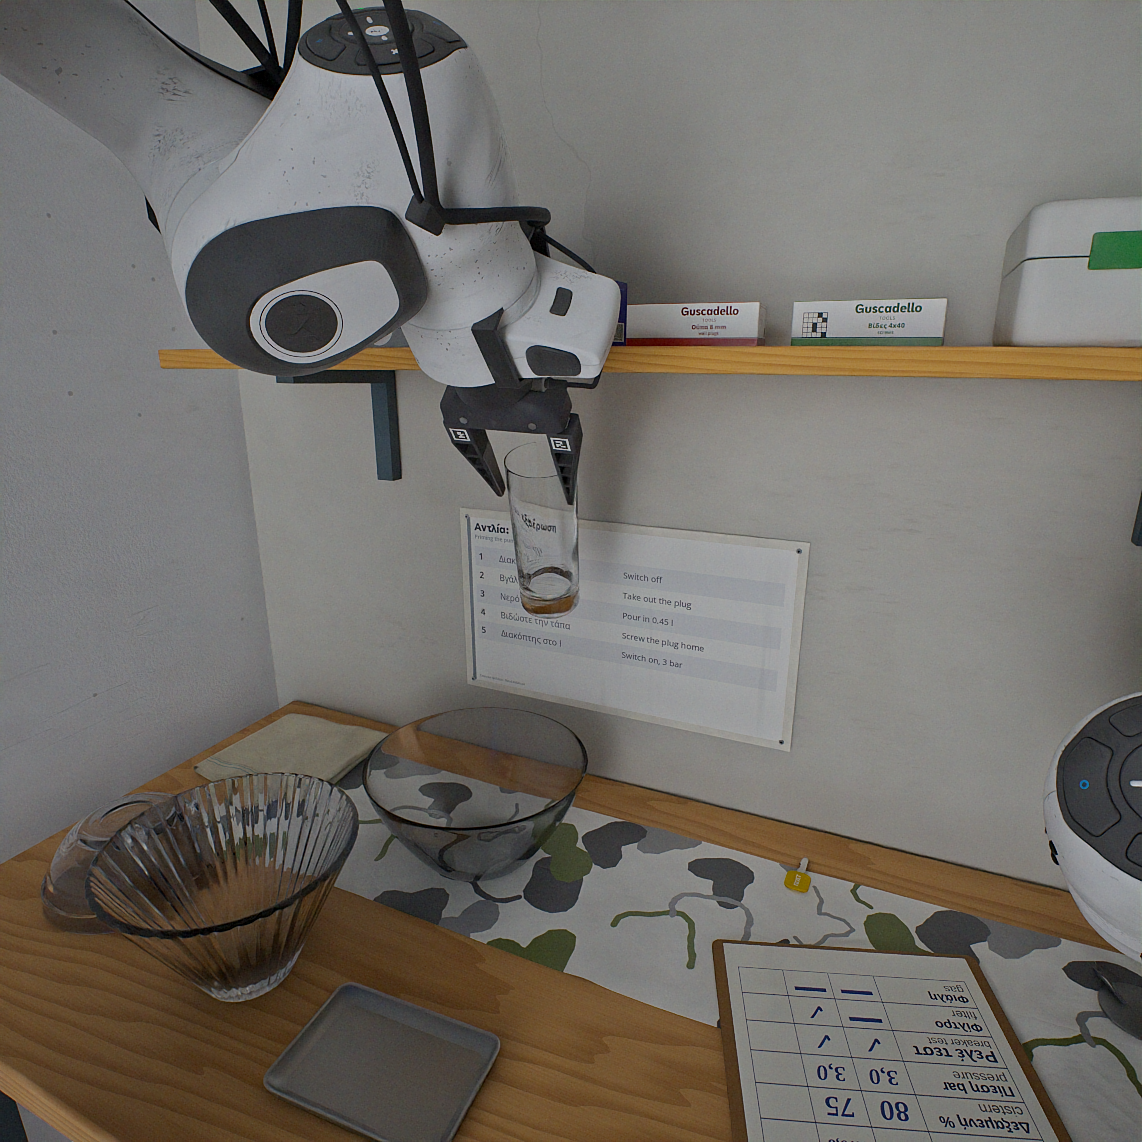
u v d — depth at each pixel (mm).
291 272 316
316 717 1037
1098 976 610
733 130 672
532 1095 519
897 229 639
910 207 630
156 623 935
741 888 723
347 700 1079
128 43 329
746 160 674
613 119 714
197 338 940
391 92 295
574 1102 514
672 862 760
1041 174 587
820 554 739
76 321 800
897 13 598
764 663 789
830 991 597
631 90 700
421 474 918
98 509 848
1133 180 564
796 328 575
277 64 379
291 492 1018
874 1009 580
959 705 720
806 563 743
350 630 1039
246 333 332
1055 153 579
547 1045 558
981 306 628
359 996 592
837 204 653
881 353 492
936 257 632
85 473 829
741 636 792
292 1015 582
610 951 645
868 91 621
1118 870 245
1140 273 443
